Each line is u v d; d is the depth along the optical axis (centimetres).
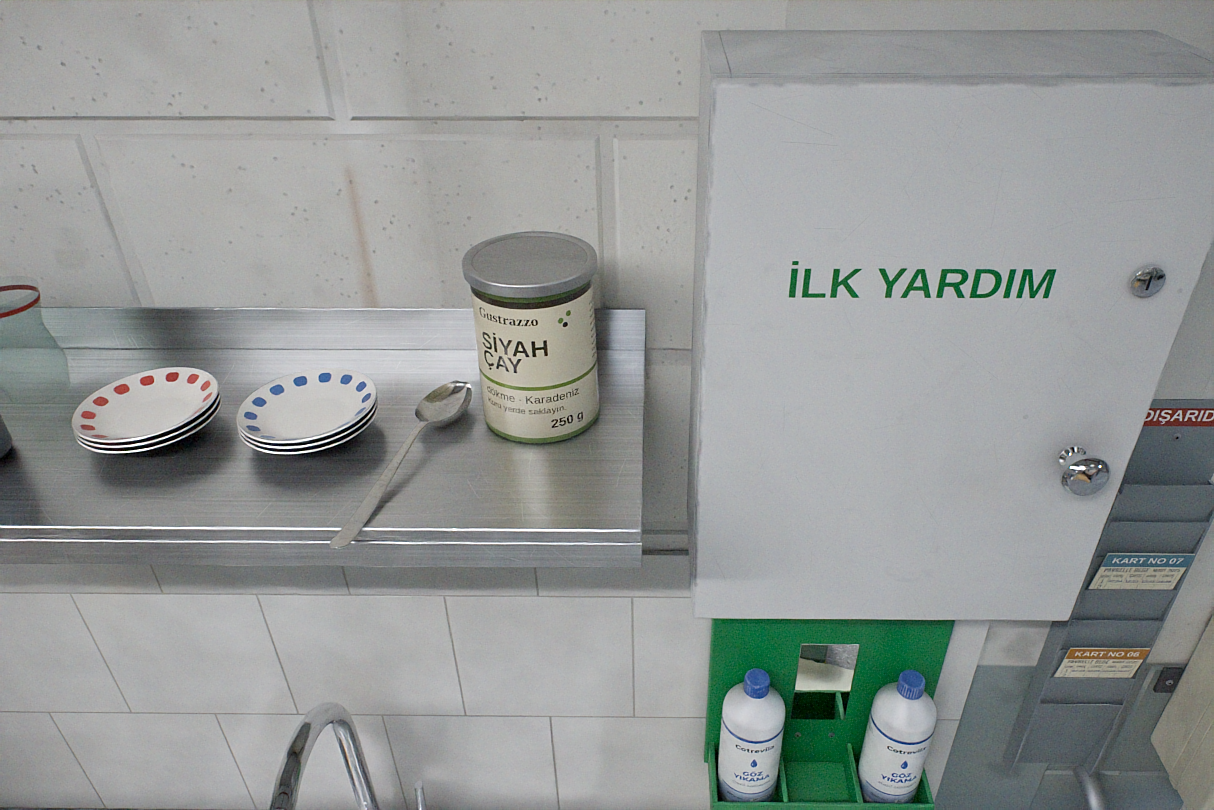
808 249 55.8
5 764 111.3
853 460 65.1
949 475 65.8
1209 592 93.3
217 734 107.4
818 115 51.2
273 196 70.1
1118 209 54.1
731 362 60.6
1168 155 52.2
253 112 66.5
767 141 52.0
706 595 73.2
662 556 90.0
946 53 56.0
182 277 74.2
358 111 66.3
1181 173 52.8
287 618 95.8
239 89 65.5
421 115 66.4
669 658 98.6
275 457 64.1
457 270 73.5
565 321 60.7
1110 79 50.7
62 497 60.3
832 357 60.2
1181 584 88.7
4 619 96.4
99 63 64.6
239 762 110.5
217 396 66.9
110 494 60.6
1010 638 97.3
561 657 98.8
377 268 73.5
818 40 59.4
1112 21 61.9
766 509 67.9
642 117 66.4
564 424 64.9
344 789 113.5
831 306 58.1
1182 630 96.6
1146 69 52.2
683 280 73.9
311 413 66.3
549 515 58.6
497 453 64.4
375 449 64.9
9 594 94.2
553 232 65.3
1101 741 104.0
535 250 63.0
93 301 75.6
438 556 58.9
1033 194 53.6
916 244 55.6
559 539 57.9
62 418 68.4
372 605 94.5
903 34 61.0
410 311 75.0
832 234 55.2
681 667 99.5
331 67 64.8
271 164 68.7
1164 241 55.2
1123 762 110.0
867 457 65.0
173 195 70.2
